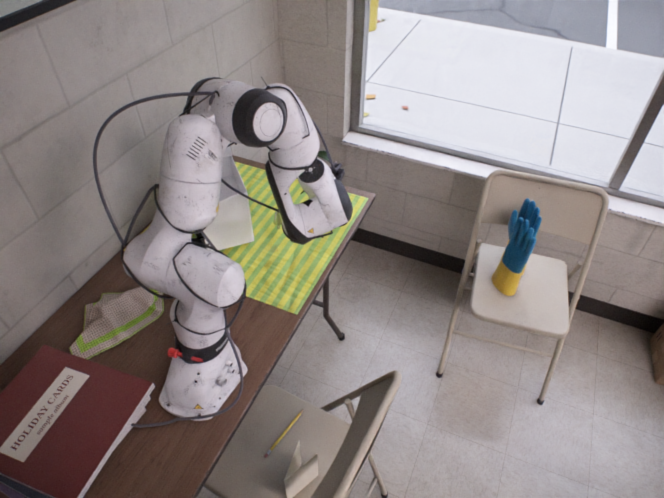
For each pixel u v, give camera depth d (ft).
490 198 5.889
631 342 7.127
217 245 4.708
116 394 3.512
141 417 3.571
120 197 4.648
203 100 2.837
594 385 6.610
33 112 3.533
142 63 4.397
